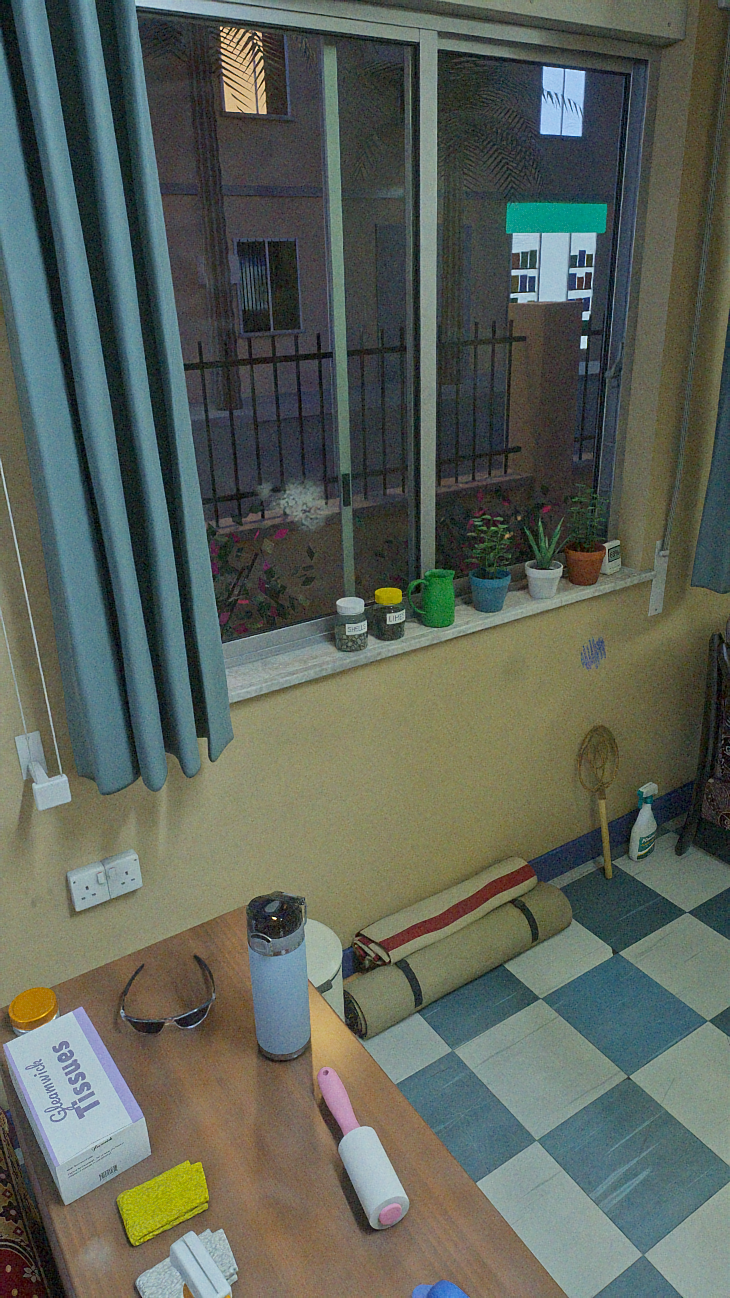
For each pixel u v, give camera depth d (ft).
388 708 7.102
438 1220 3.402
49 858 5.857
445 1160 3.631
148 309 4.681
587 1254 5.631
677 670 9.183
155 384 4.851
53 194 3.954
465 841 8.189
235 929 4.963
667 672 9.095
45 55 3.789
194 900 6.650
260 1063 4.109
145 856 6.274
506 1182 6.093
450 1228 3.372
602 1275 5.511
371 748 7.143
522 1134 6.428
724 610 9.300
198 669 5.628
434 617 7.068
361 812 7.319
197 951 4.809
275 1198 3.503
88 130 4.046
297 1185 3.551
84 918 6.162
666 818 9.956
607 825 8.902
